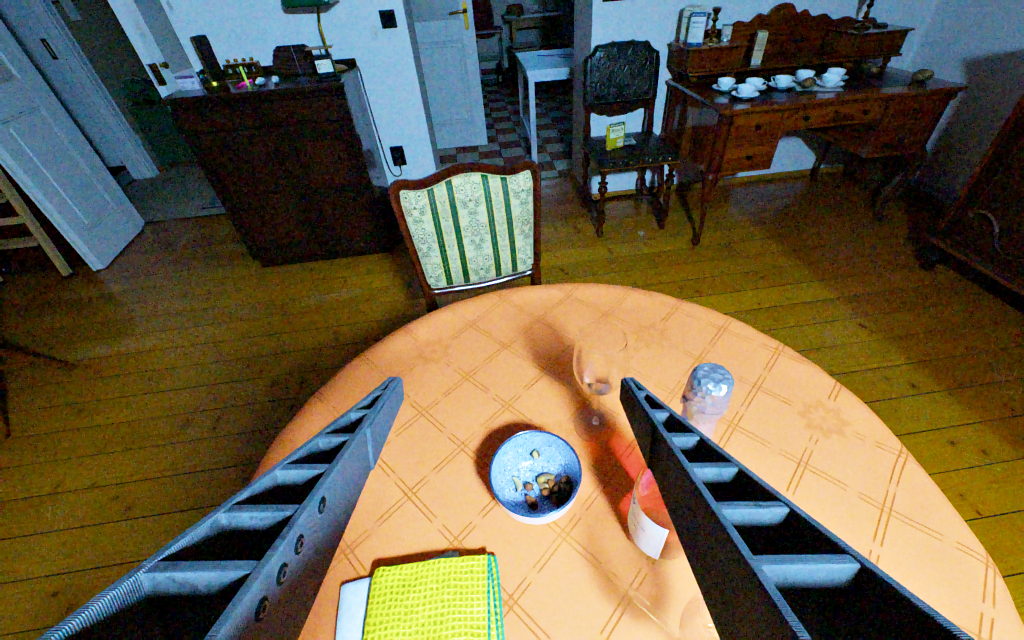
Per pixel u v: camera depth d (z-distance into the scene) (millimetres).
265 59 2237
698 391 364
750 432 683
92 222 2638
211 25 2118
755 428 688
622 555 556
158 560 75
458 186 1249
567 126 4292
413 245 1317
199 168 3951
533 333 888
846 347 1819
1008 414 1531
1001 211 1806
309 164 2191
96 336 2156
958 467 1392
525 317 928
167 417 1733
